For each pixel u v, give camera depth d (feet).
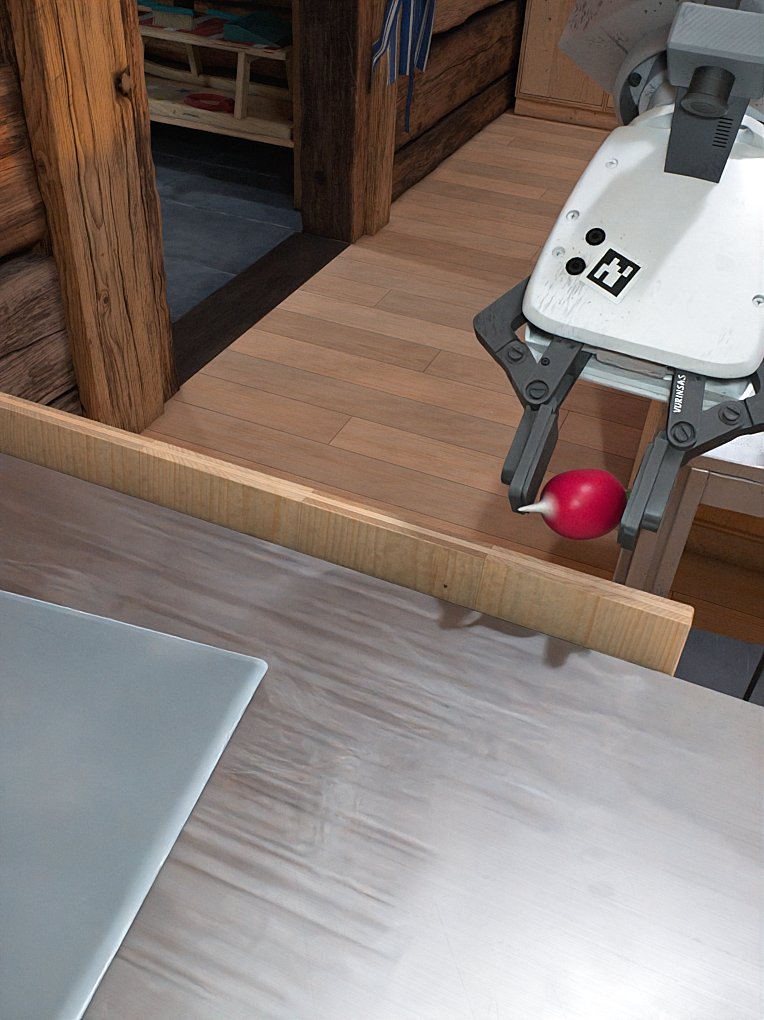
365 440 7.018
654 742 1.222
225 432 7.011
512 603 1.782
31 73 5.078
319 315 8.558
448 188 11.300
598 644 1.746
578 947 1.003
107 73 5.506
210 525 1.521
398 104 10.104
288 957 0.980
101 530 1.498
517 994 0.961
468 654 1.327
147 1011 0.931
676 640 1.679
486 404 7.499
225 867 1.055
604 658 1.334
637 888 1.060
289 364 7.842
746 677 4.238
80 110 5.370
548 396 1.253
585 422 7.362
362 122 9.175
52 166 5.371
